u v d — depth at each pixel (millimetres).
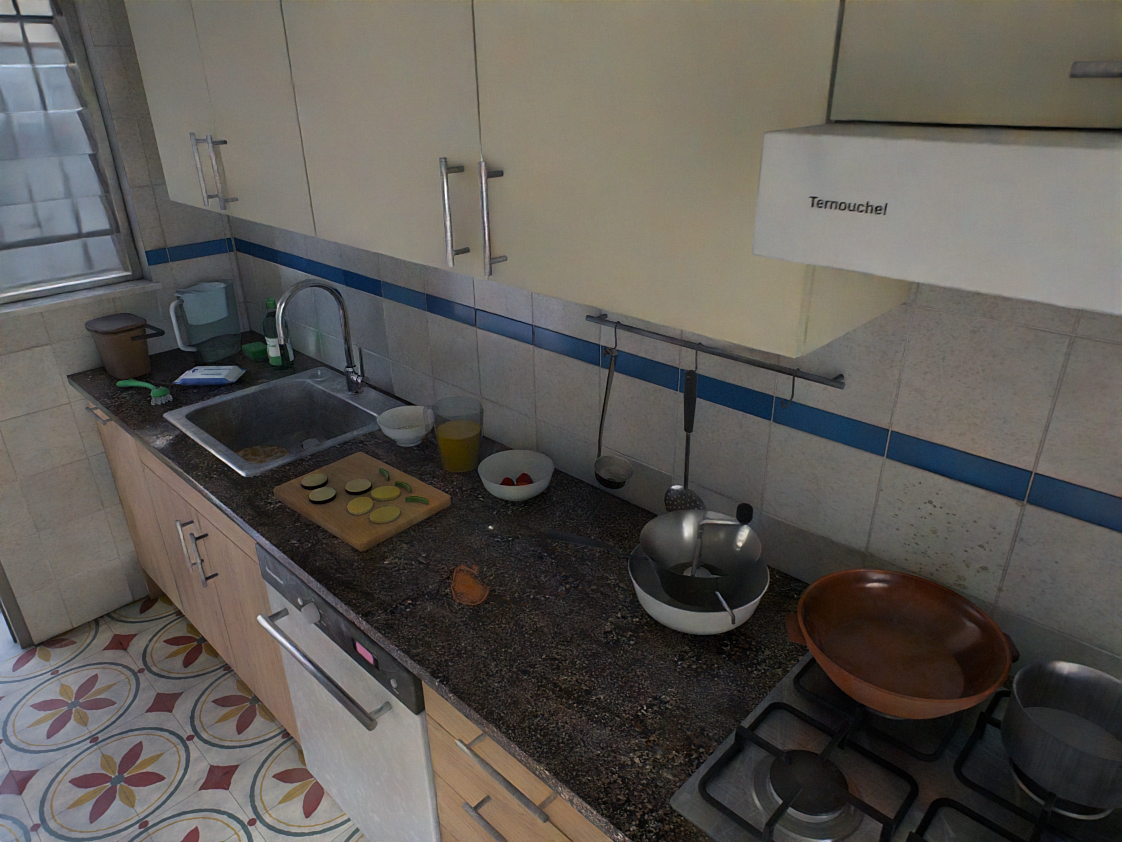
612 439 1635
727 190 875
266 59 1496
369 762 1611
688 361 1421
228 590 2010
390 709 1419
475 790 1301
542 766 1027
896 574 1203
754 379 1331
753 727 1054
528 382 1775
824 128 707
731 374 1362
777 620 1290
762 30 787
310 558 1475
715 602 1228
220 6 1557
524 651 1230
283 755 2155
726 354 1298
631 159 956
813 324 889
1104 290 544
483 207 1118
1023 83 645
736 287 908
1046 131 639
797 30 762
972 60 666
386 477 1721
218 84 1672
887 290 1028
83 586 2649
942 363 1095
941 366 1098
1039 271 568
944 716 1087
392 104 1261
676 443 1508
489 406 1915
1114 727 990
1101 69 572
